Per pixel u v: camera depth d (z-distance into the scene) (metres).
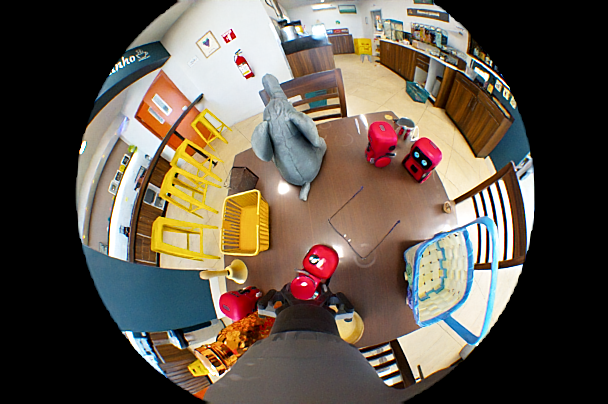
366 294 0.226
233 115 2.165
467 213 0.617
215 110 1.945
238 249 0.339
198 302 0.711
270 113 0.231
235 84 1.544
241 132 2.080
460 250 0.120
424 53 0.621
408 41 0.820
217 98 1.709
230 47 0.888
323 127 0.461
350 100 1.629
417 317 0.098
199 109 1.751
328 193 0.352
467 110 0.541
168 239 1.714
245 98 1.854
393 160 0.332
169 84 0.931
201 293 0.808
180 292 0.595
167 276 0.556
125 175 1.062
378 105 1.446
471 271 0.073
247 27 0.648
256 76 1.487
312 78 0.451
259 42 0.938
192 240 1.442
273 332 0.071
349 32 2.391
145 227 1.431
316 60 1.281
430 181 0.272
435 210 0.241
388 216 0.282
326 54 1.175
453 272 0.125
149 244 1.439
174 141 2.048
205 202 1.634
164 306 0.351
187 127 1.865
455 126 0.941
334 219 0.320
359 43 2.439
